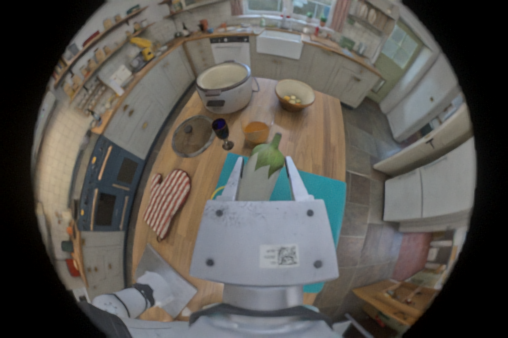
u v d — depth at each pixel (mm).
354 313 715
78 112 430
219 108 533
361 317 629
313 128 561
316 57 1157
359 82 1184
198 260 72
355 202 1296
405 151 813
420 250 785
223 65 518
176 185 466
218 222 94
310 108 601
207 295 347
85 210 507
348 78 1225
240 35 1093
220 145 542
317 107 605
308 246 75
